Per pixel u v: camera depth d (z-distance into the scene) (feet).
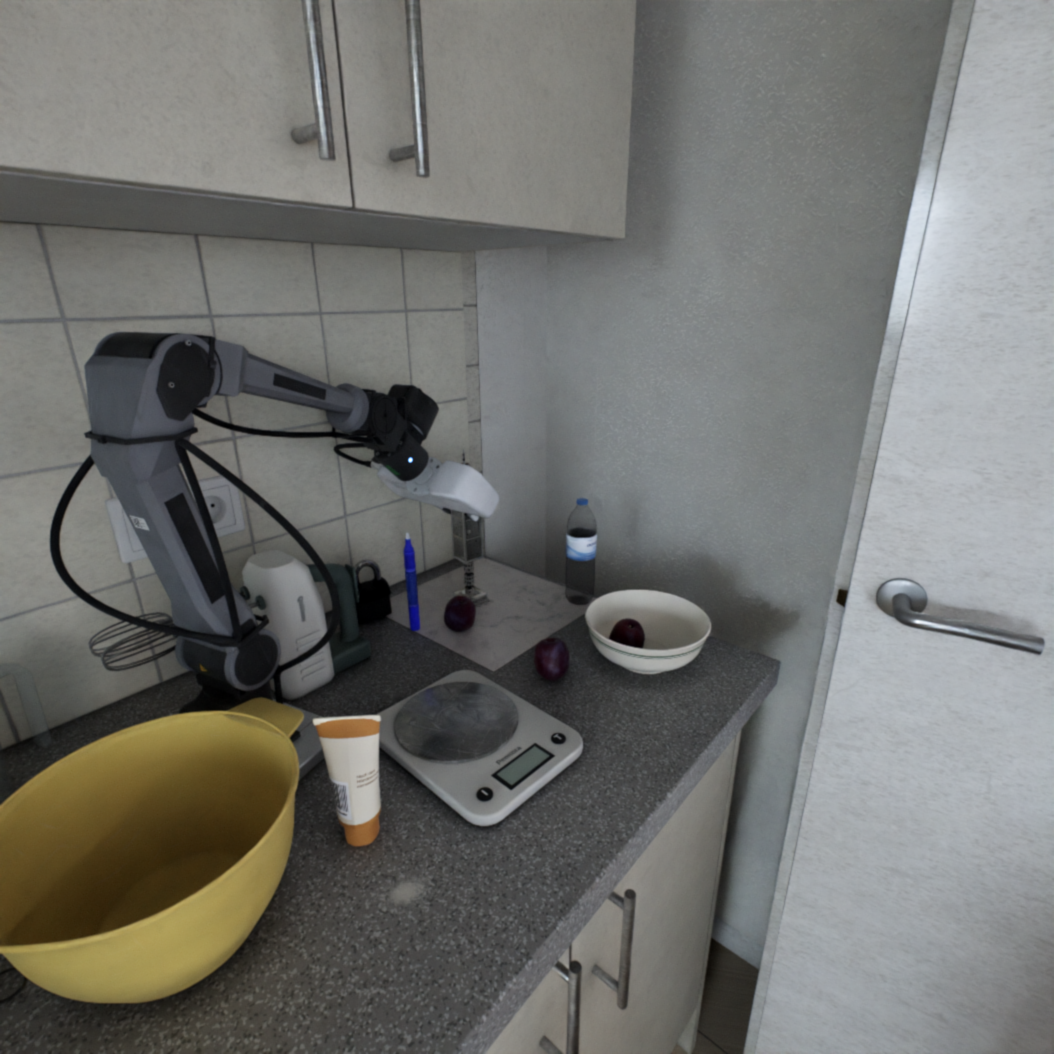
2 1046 1.387
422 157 1.685
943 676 2.402
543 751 2.170
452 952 1.568
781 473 3.342
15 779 2.150
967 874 2.613
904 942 2.861
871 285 2.831
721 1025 4.082
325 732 1.761
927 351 2.092
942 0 2.420
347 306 2.926
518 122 2.097
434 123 1.849
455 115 1.899
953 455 2.152
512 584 3.549
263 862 1.424
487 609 3.268
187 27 1.333
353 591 2.766
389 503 3.406
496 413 3.921
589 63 2.292
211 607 1.877
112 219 1.913
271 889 1.504
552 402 4.242
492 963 1.541
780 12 2.771
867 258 2.812
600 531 4.284
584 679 2.672
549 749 2.182
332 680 2.681
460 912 1.668
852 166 2.753
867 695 2.570
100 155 1.270
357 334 3.002
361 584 3.088
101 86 1.247
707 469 3.621
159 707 2.517
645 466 3.895
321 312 2.840
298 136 1.531
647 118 3.282
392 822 1.955
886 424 2.219
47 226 2.038
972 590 2.258
